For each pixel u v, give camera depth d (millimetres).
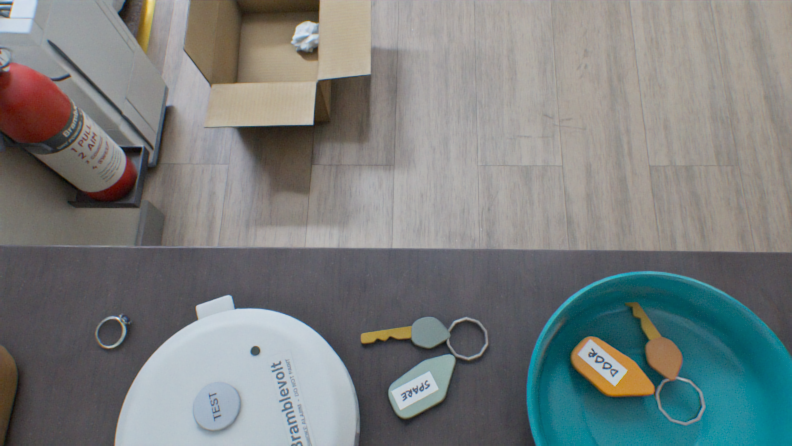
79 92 1029
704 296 346
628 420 356
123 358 384
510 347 379
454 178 1298
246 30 1440
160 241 1262
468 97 1365
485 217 1265
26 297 399
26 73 745
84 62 1027
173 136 1353
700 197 1266
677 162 1295
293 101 1187
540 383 349
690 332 364
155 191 1308
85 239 1011
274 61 1408
